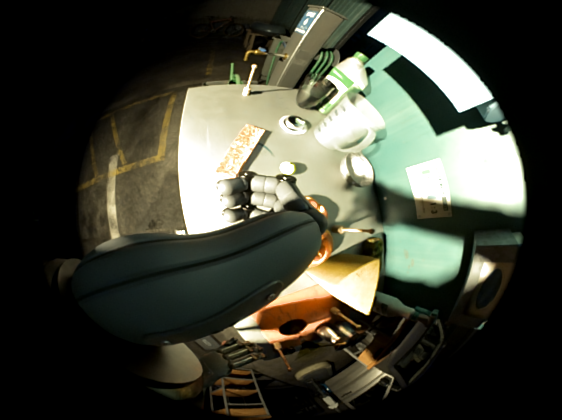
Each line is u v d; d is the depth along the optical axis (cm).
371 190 36.7
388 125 25.6
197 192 22.7
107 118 65.2
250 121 27.7
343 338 17.9
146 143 91.1
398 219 30.9
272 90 31.4
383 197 34.9
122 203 79.0
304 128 31.6
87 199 58.6
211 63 121.9
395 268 31.7
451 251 15.0
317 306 26.6
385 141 28.7
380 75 18.0
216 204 23.6
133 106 81.3
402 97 17.4
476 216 9.4
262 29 79.6
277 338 22.1
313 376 84.8
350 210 32.7
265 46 172.3
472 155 8.2
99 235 62.6
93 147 60.4
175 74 101.1
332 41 75.4
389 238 34.4
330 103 29.8
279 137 29.3
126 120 79.4
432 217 20.8
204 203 22.9
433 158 17.8
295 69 47.2
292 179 8.3
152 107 92.2
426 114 14.5
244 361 8.8
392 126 24.7
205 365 6.2
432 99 10.8
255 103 28.8
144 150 90.3
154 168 93.8
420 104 14.3
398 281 29.8
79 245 44.8
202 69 116.1
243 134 25.5
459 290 9.2
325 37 21.9
